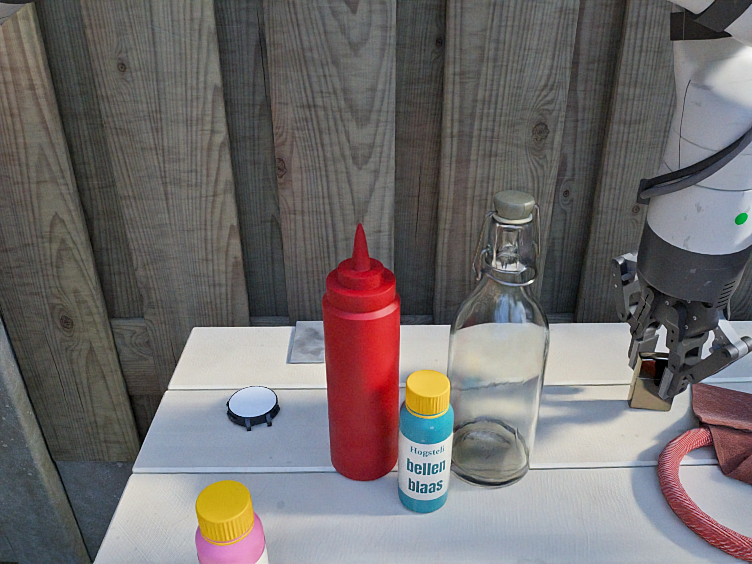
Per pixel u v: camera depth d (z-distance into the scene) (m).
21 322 0.789
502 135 0.680
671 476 0.478
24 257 0.745
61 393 0.845
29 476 0.885
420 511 0.466
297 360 0.632
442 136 0.682
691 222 0.418
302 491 0.488
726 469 0.500
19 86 0.648
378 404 0.459
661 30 0.629
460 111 0.667
